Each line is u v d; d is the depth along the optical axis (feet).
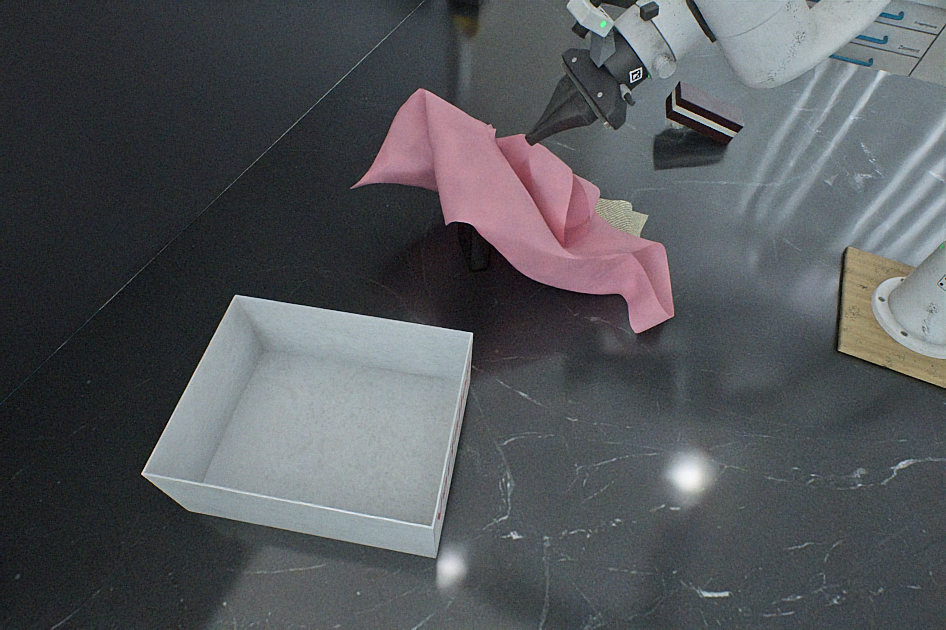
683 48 1.884
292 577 1.781
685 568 1.833
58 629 1.679
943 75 5.213
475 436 2.077
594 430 2.105
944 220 2.827
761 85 1.772
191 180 2.565
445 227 2.692
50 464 1.967
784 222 2.783
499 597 1.766
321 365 2.225
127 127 2.167
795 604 1.781
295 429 2.065
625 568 1.827
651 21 1.862
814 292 2.528
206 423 1.907
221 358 1.939
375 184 2.852
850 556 1.871
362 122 3.143
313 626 1.704
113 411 2.090
